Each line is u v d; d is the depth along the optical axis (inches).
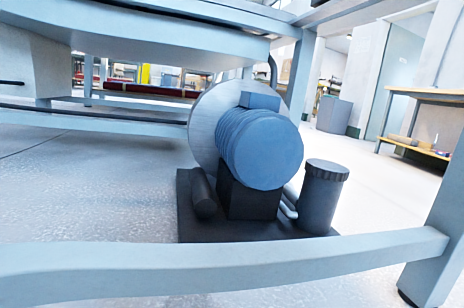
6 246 9.45
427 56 108.82
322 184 25.79
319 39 205.68
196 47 43.44
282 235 26.16
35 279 8.64
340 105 154.35
